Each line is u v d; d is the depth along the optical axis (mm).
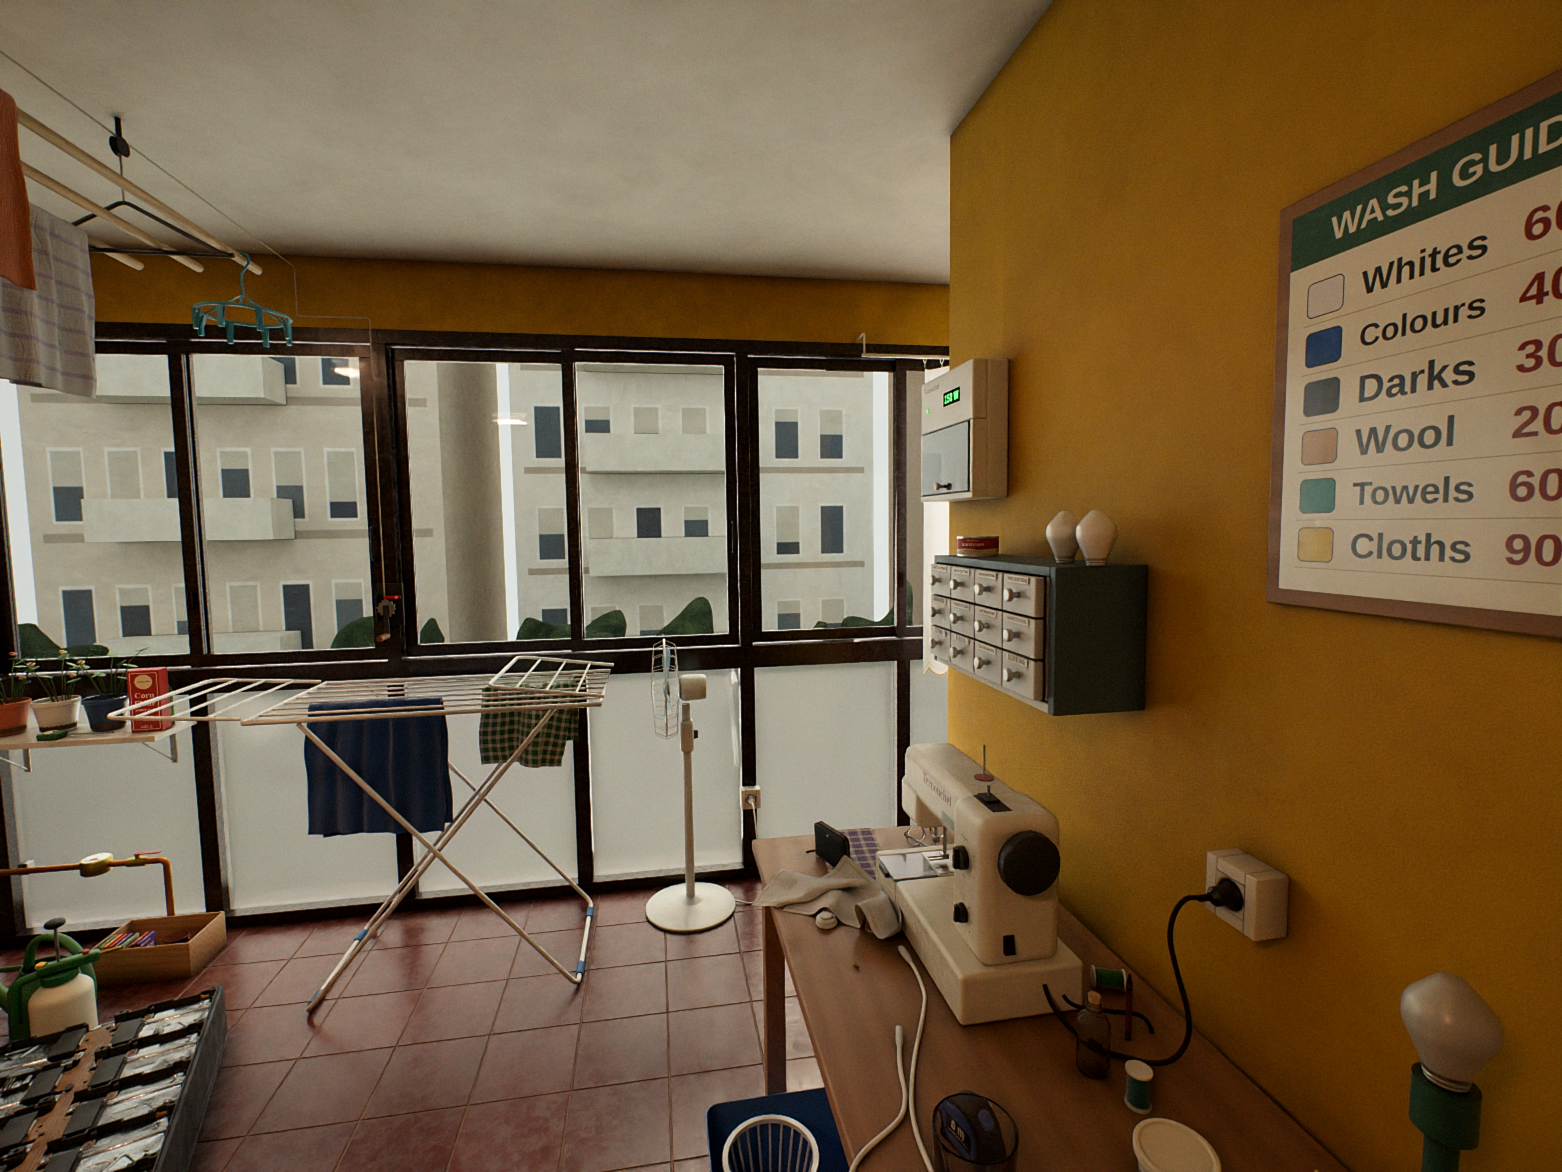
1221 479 966
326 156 1842
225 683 2391
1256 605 915
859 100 1634
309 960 2402
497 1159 1633
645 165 1915
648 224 2291
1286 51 849
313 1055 1965
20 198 1134
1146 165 1093
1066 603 1093
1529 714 629
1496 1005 659
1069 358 1308
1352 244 763
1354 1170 801
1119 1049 938
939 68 1522
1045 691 1131
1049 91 1348
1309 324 816
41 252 1504
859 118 1707
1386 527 736
